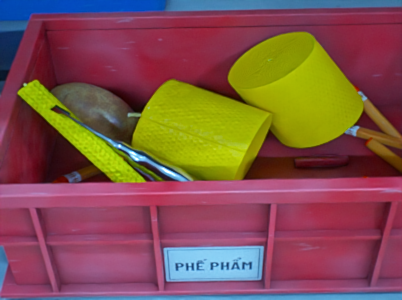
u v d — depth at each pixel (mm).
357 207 544
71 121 618
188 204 523
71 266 595
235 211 546
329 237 558
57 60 775
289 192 514
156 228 544
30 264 593
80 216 549
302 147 740
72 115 624
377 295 613
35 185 523
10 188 521
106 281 611
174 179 641
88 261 590
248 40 758
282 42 726
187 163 662
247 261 592
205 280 611
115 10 1022
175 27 746
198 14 738
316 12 737
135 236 562
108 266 596
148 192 515
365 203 541
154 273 603
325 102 700
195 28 746
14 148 606
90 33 750
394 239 573
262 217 552
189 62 778
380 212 549
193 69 785
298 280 611
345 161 731
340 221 556
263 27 746
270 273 587
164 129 655
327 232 562
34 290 607
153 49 765
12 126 601
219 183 521
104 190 517
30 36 707
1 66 933
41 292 605
